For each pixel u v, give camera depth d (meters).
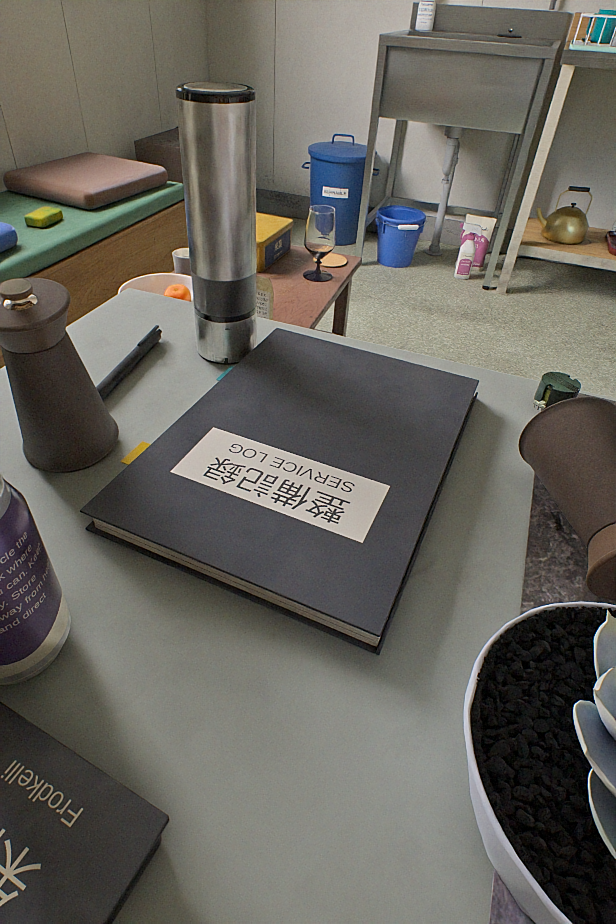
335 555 0.302
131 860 0.197
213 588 0.303
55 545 0.321
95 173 1.797
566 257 2.239
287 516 0.323
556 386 0.432
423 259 2.646
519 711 0.186
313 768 0.236
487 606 0.302
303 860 0.211
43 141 1.950
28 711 0.249
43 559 0.235
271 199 3.021
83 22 1.970
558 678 0.197
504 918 0.198
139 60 2.281
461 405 0.418
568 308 2.295
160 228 1.927
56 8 1.852
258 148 2.884
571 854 0.154
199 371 0.471
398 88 2.091
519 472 0.388
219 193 0.388
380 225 2.469
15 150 1.856
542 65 1.899
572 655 0.208
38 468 0.371
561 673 0.196
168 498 0.330
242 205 0.400
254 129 0.380
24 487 0.356
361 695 0.261
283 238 1.597
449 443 0.382
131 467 0.350
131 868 0.195
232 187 0.388
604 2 2.084
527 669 0.197
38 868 0.194
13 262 1.382
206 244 0.413
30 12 1.769
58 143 2.014
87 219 1.635
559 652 0.205
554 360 1.959
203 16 2.592
